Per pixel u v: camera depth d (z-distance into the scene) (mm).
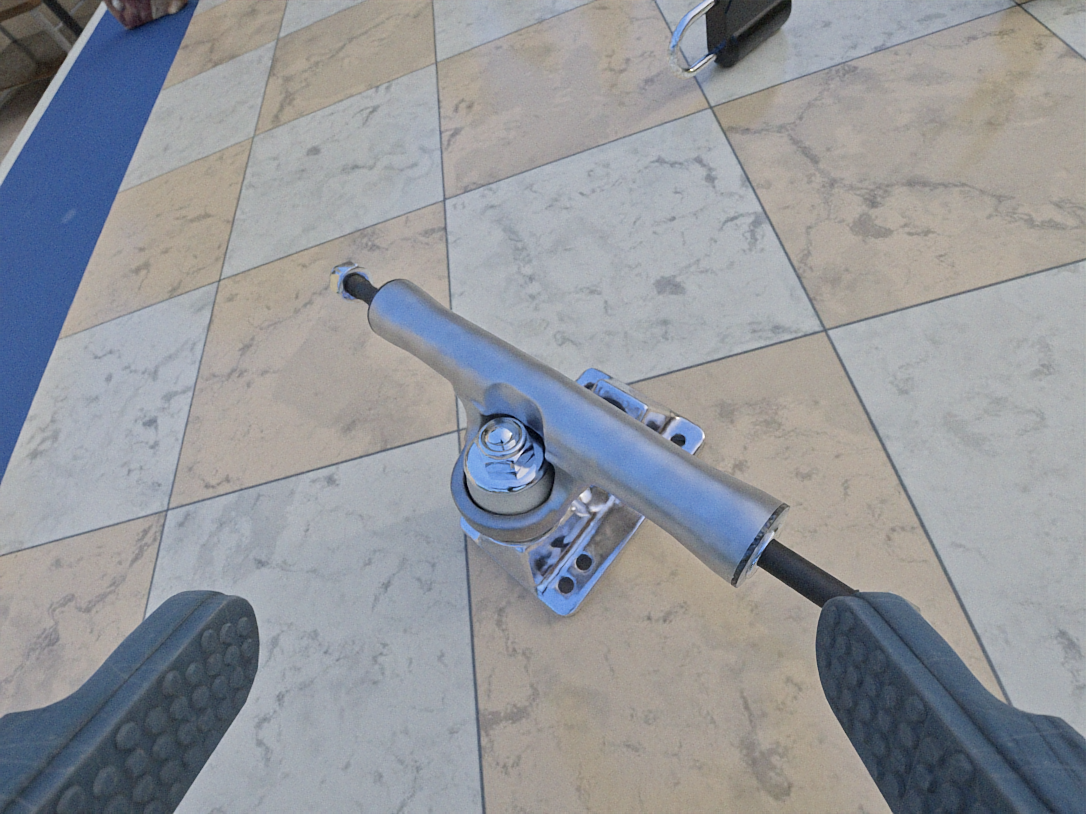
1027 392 178
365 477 237
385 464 237
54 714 63
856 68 269
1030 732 60
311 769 186
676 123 287
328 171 360
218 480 260
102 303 363
